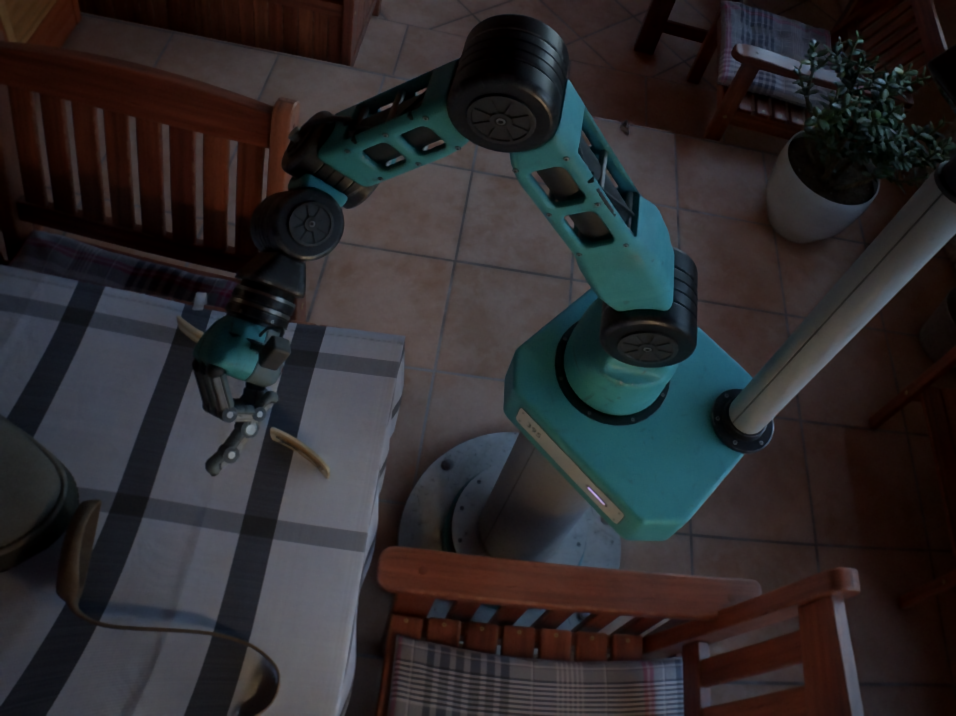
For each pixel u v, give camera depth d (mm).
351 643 955
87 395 1015
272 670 877
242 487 1003
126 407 1022
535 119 719
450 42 3189
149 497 959
